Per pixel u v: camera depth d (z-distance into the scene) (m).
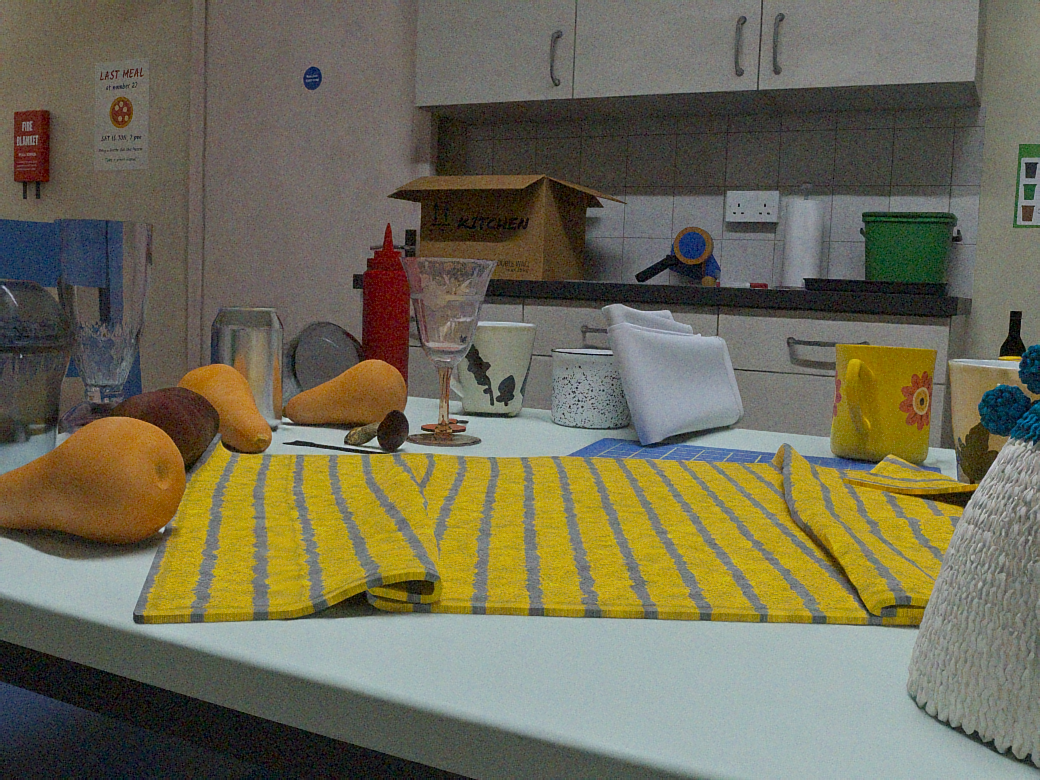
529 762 0.332
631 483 0.730
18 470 0.545
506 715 0.341
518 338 1.096
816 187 2.778
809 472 0.759
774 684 0.377
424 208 2.821
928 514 0.659
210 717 0.463
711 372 1.076
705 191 2.918
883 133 2.690
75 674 0.503
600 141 3.050
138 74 3.877
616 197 3.040
